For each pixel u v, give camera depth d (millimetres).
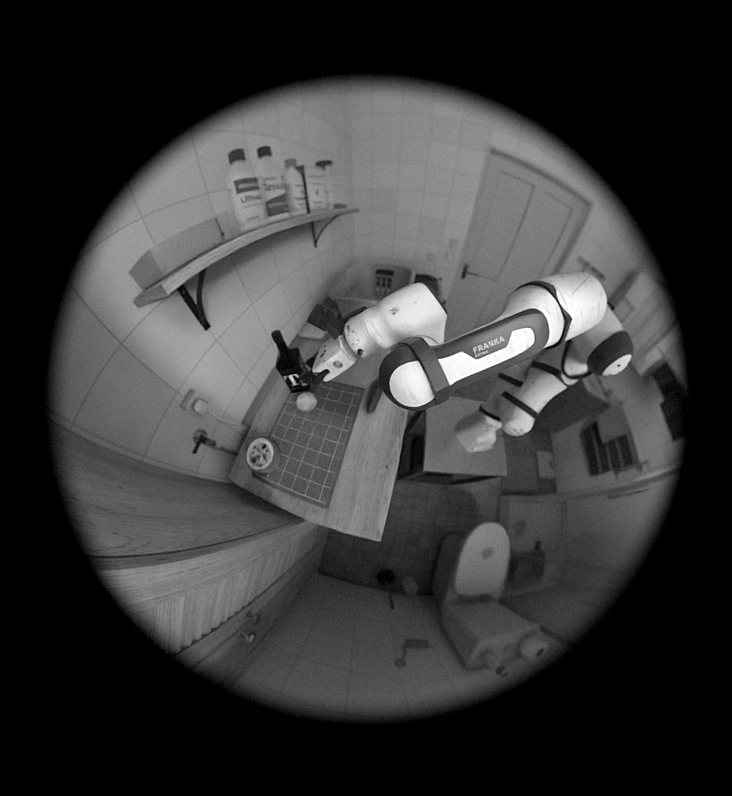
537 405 348
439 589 724
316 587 736
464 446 712
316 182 357
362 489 494
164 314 232
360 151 529
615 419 582
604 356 130
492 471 645
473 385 1787
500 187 521
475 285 1277
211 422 456
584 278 106
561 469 1142
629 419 480
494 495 1192
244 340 534
